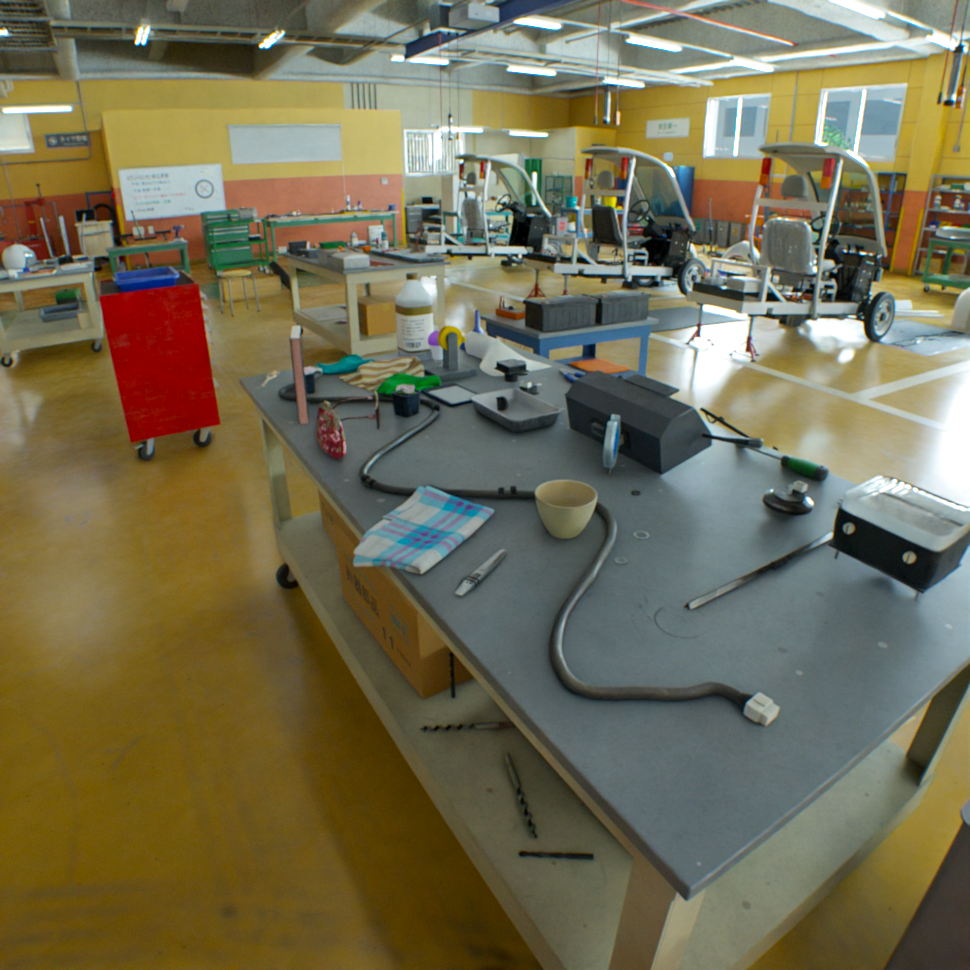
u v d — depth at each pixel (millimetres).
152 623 1963
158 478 2953
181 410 3101
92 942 1066
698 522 1090
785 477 1252
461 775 1195
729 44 11543
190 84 12877
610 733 671
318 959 1068
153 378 2971
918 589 848
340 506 1172
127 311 2797
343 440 1309
